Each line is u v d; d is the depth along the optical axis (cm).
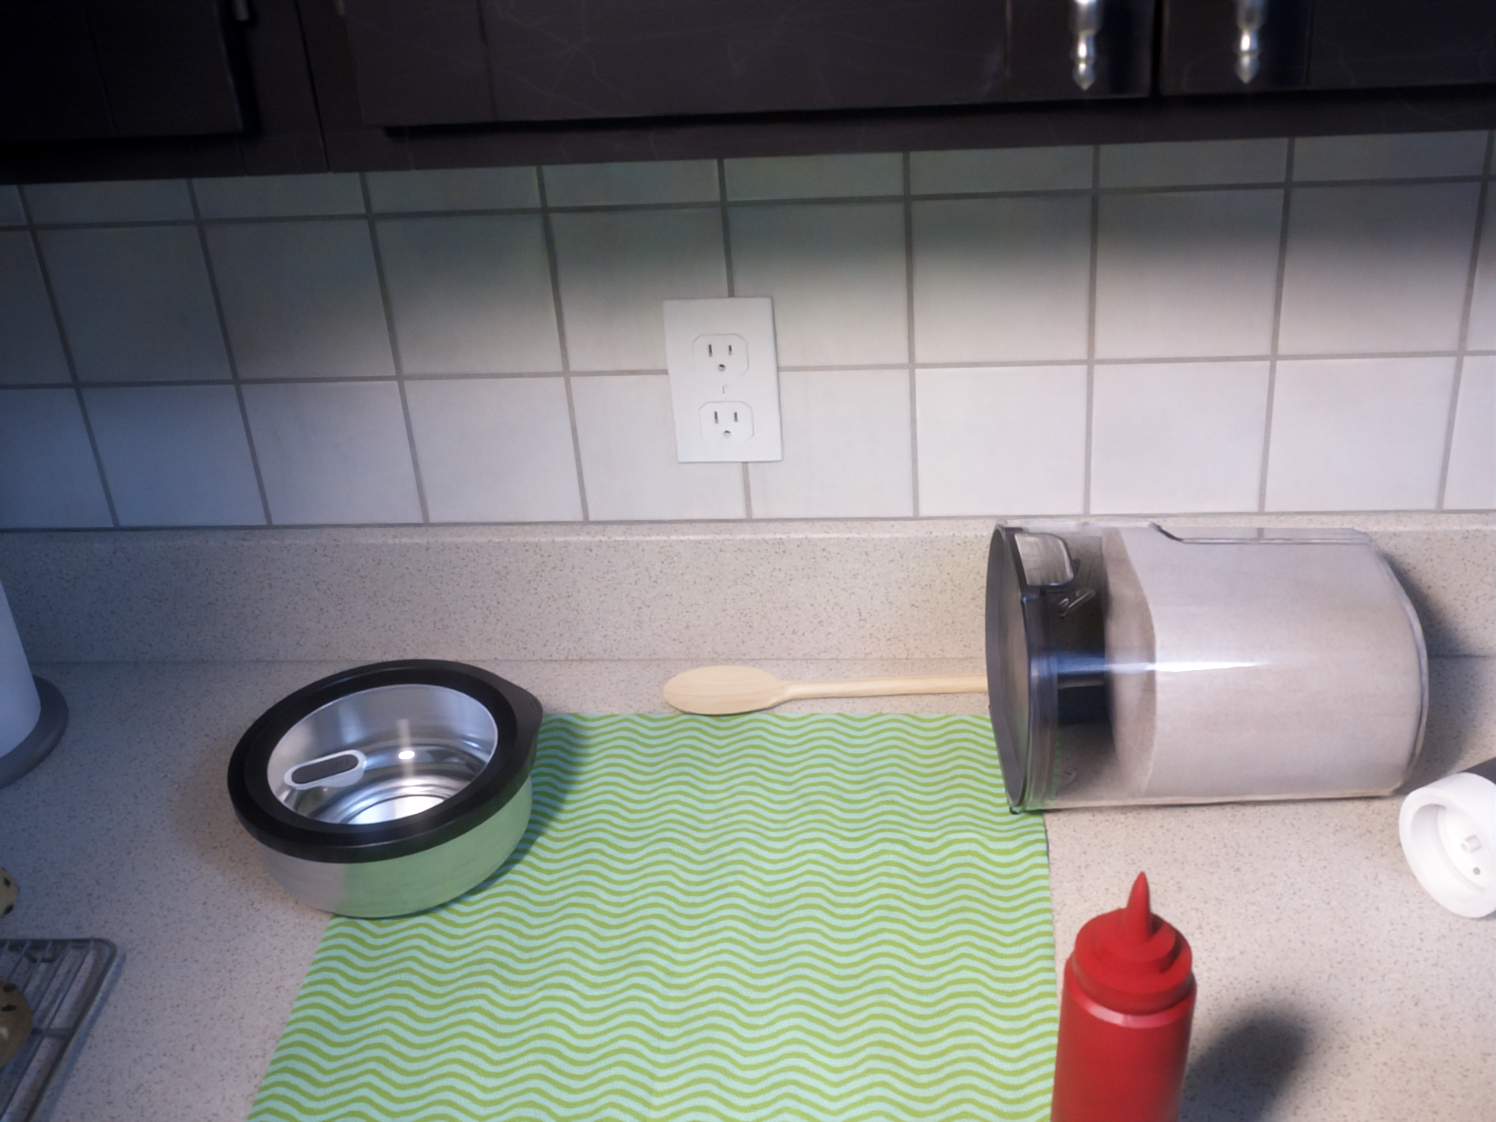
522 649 126.5
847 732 117.2
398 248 113.8
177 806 115.7
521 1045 95.9
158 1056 97.2
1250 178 106.4
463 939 103.2
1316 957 97.4
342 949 103.2
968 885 103.9
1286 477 116.0
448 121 75.3
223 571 125.5
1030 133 75.3
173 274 116.3
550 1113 91.8
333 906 103.0
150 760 120.2
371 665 114.4
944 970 98.4
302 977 101.6
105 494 125.5
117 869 110.8
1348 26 69.9
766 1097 91.7
